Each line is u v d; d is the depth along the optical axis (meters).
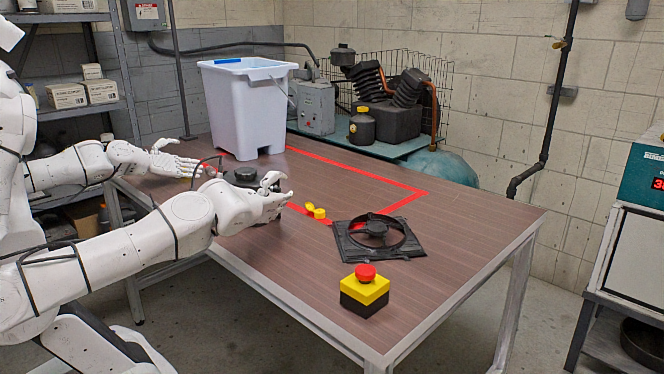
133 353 1.142
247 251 0.989
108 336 1.039
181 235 0.707
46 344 0.924
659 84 1.646
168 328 1.890
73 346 0.968
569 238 2.064
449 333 1.864
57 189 2.037
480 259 0.958
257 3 2.898
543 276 2.216
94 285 0.643
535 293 2.125
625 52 1.695
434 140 1.966
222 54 2.819
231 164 1.535
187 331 1.873
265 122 1.561
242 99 1.466
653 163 1.293
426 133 2.215
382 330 0.747
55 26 2.115
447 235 1.059
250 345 1.797
